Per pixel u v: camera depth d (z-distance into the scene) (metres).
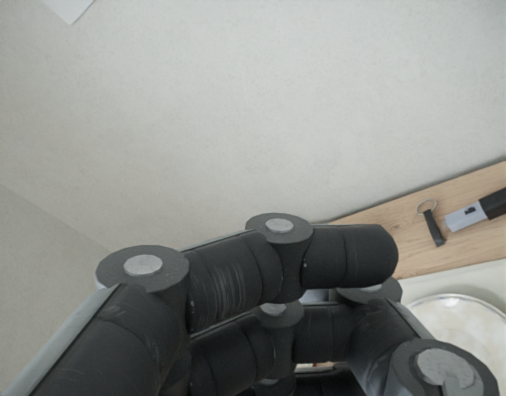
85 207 0.999
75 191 0.957
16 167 0.924
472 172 0.739
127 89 0.718
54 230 1.038
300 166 0.792
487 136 0.679
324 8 0.566
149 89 0.711
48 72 0.716
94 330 0.067
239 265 0.092
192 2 0.587
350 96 0.662
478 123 0.663
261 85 0.671
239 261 0.092
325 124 0.710
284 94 0.677
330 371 0.128
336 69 0.630
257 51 0.628
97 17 0.626
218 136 0.766
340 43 0.599
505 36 0.557
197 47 0.638
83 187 0.942
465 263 0.620
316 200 0.856
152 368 0.069
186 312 0.086
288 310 0.114
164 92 0.710
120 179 0.901
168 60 0.663
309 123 0.713
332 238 0.103
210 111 0.726
